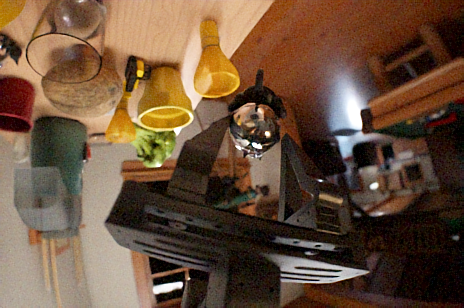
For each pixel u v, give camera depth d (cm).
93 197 138.3
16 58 18.9
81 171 45.9
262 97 16.0
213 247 7.6
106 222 7.6
